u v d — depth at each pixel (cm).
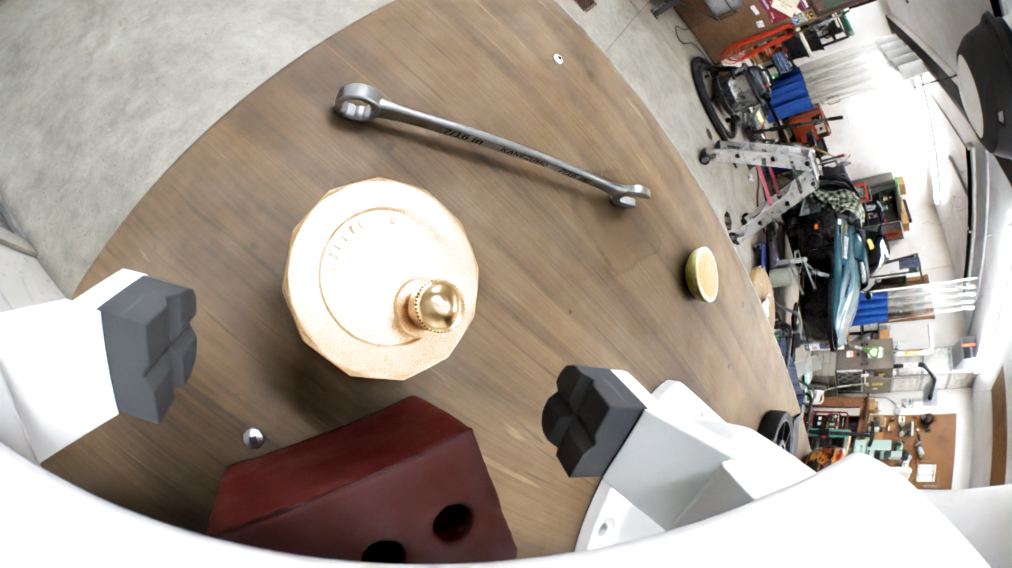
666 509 5.7
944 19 85.0
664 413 6.2
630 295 21.3
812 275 250.3
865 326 394.0
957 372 200.3
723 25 256.5
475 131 14.8
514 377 16.3
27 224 44.7
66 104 49.8
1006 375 97.5
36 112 42.6
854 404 308.7
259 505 6.8
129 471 7.6
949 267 281.6
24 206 43.6
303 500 6.9
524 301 17.1
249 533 6.1
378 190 8.0
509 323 16.5
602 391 6.4
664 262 23.9
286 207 11.9
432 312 7.4
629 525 17.4
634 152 23.6
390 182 8.2
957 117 145.5
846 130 395.3
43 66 40.8
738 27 248.7
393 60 14.6
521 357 16.7
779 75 349.7
